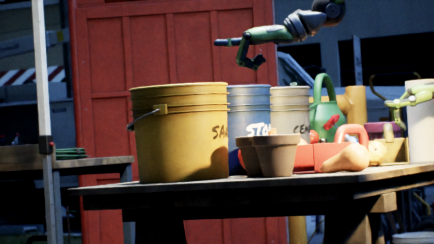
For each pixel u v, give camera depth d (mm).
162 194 3049
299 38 2847
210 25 7485
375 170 2992
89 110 7502
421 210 10029
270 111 3597
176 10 7491
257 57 2882
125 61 7501
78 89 7507
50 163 4761
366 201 2990
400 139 3471
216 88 3111
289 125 3614
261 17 7469
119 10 7505
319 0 2844
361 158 2921
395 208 3041
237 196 2918
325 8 2832
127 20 7505
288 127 3613
